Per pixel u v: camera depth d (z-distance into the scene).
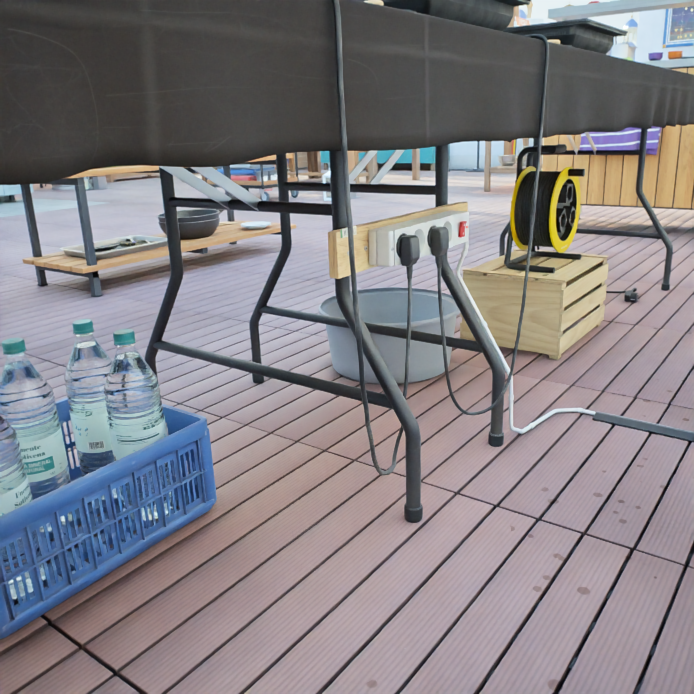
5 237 4.477
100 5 0.470
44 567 0.892
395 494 1.172
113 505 0.963
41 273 2.921
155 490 1.032
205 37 0.547
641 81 1.619
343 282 1.039
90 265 2.650
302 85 0.661
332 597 0.919
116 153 0.519
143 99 0.518
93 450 1.126
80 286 2.901
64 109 0.466
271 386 1.687
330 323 1.507
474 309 1.304
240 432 1.435
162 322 1.353
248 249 3.646
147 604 0.918
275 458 1.316
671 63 3.309
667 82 1.825
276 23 0.610
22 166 0.442
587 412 1.454
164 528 1.052
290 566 0.988
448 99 0.884
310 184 1.435
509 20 1.074
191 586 0.952
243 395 1.636
